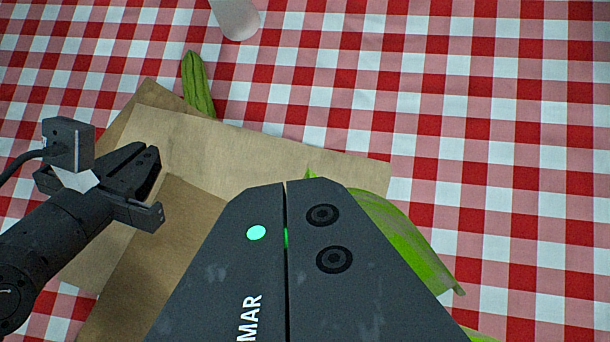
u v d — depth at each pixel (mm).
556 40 605
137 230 623
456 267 545
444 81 615
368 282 102
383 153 600
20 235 423
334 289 102
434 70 622
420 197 576
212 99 667
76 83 716
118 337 587
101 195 479
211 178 612
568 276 522
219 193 612
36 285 410
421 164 587
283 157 614
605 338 498
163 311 105
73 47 738
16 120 715
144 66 704
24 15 775
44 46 749
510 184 562
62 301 616
